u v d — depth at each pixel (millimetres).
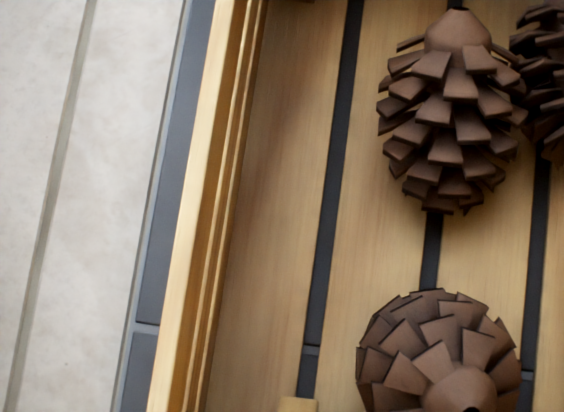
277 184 626
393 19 654
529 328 609
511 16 655
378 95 641
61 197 637
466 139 563
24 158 644
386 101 588
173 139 641
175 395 456
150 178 641
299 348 599
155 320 611
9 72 660
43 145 646
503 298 607
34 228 632
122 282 623
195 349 510
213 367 597
